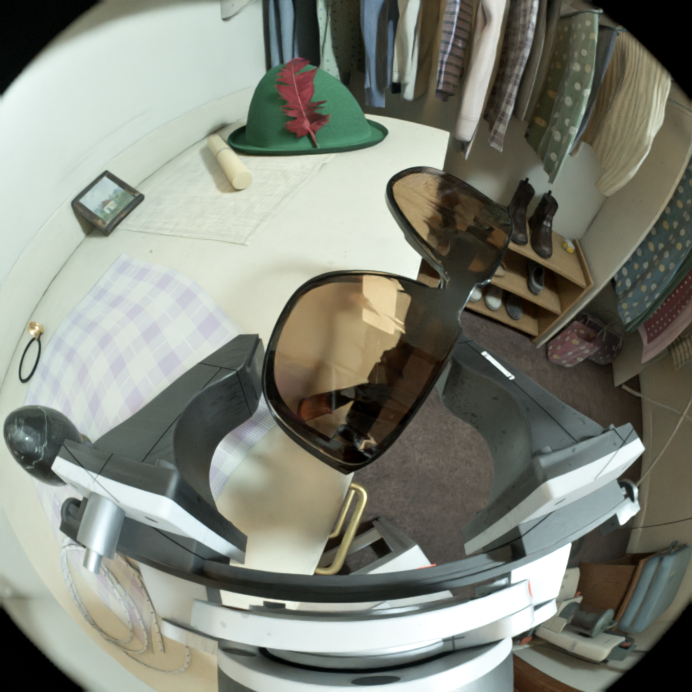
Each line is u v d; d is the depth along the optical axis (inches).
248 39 10.20
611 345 38.94
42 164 4.01
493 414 3.07
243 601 3.78
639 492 28.77
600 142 11.48
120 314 6.92
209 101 12.65
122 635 2.13
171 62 6.94
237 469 5.22
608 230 24.53
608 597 11.80
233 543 2.20
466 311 48.82
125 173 9.91
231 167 9.22
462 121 15.26
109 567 3.41
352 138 11.87
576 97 8.24
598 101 9.06
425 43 13.78
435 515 33.00
